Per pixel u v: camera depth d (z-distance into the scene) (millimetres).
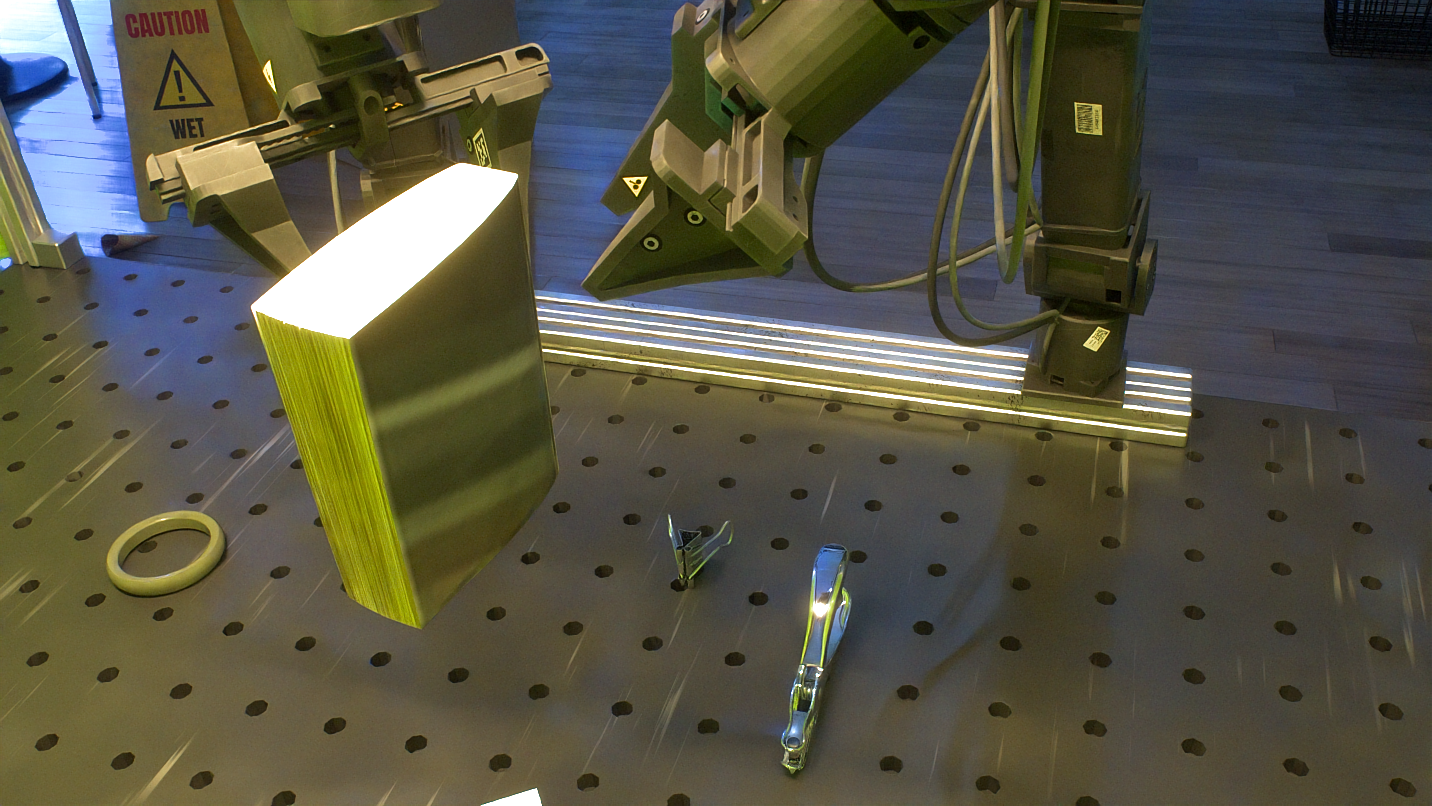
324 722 731
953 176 683
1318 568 799
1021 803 667
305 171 3143
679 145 424
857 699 728
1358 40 3430
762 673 748
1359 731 695
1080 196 769
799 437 933
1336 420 922
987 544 830
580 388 996
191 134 2884
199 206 490
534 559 847
